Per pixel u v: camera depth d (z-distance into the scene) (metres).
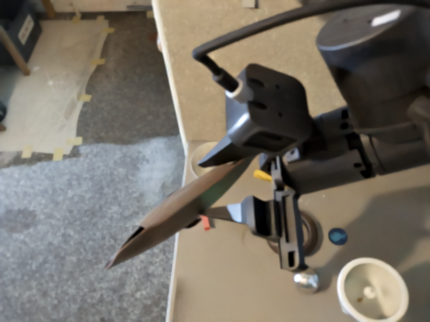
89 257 1.582
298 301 0.575
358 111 0.229
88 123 1.971
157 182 1.751
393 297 0.469
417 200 0.648
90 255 1.586
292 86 0.231
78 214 1.693
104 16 2.440
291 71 0.578
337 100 0.626
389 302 0.475
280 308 0.571
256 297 0.582
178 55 0.566
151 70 2.146
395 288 0.465
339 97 0.620
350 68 0.204
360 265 0.477
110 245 1.604
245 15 0.498
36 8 2.487
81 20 2.433
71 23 2.424
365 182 0.673
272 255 0.615
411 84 0.199
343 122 0.250
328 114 0.265
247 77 0.215
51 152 1.886
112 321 1.440
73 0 2.375
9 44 1.997
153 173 1.778
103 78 2.140
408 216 0.634
